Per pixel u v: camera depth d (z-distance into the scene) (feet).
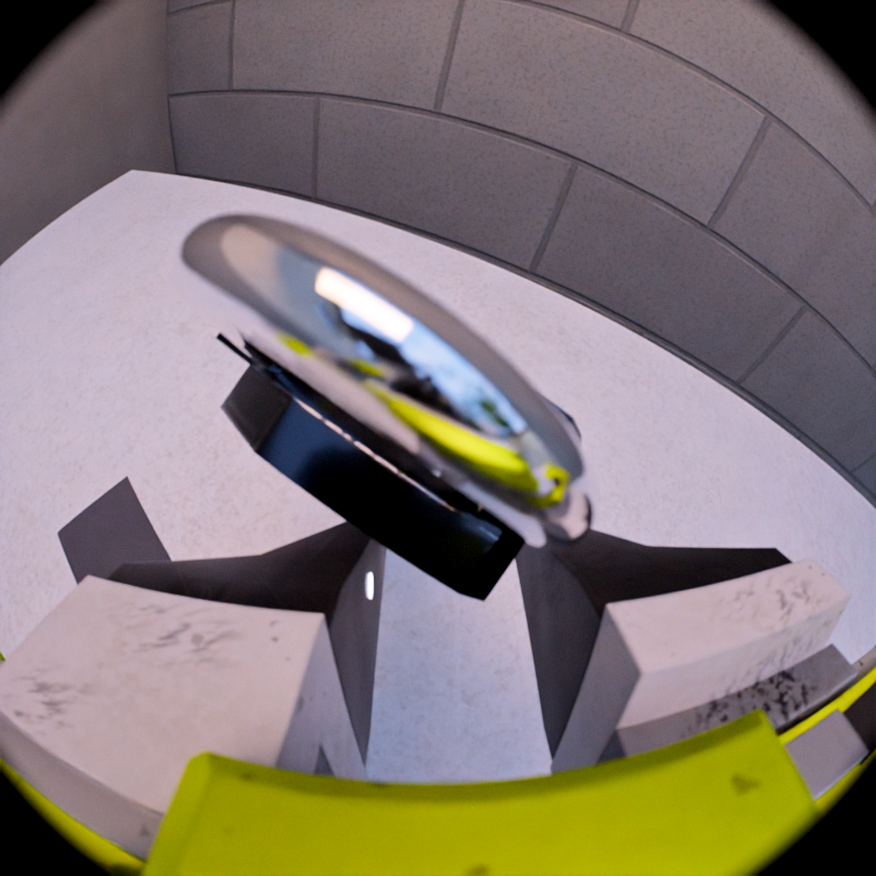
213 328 0.889
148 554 0.590
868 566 0.847
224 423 0.761
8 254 1.198
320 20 1.159
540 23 0.968
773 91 0.723
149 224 1.111
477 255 1.999
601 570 0.172
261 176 2.031
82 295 0.886
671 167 1.240
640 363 1.088
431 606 0.648
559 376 0.989
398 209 1.949
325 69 1.392
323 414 0.179
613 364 1.059
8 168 0.884
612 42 0.925
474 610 0.656
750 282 1.417
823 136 0.715
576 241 1.716
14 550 0.498
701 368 1.895
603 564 0.180
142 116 1.574
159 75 1.447
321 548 0.220
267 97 1.579
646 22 0.785
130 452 0.683
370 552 0.242
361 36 1.212
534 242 1.813
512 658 0.617
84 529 0.575
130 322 0.859
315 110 1.598
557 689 0.178
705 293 1.587
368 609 0.224
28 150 0.947
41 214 1.302
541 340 1.051
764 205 1.126
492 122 1.416
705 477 0.905
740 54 0.684
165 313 0.893
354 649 0.177
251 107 1.647
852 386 1.394
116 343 0.816
